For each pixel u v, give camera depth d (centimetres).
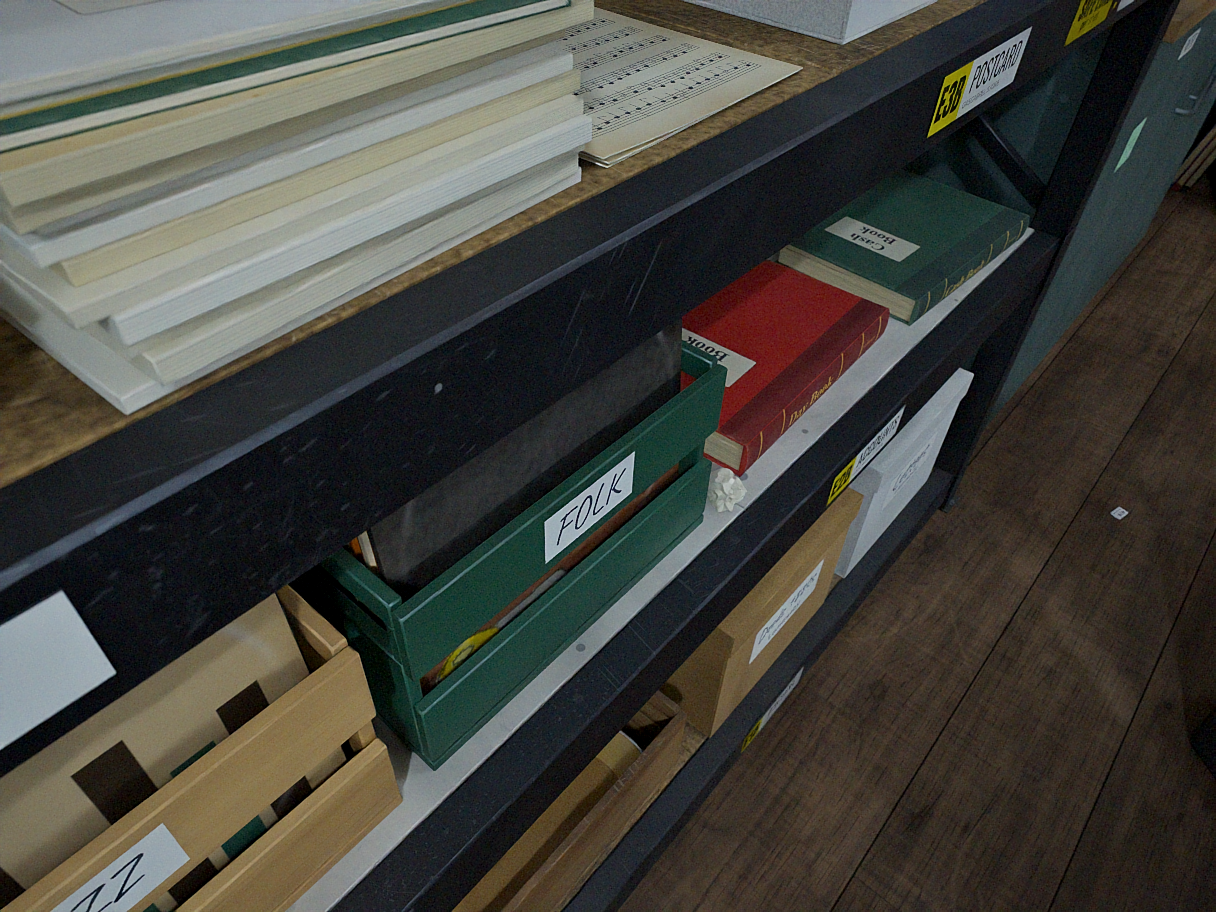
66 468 27.0
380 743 57.1
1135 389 205.2
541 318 37.3
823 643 139.2
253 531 30.1
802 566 114.9
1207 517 174.2
